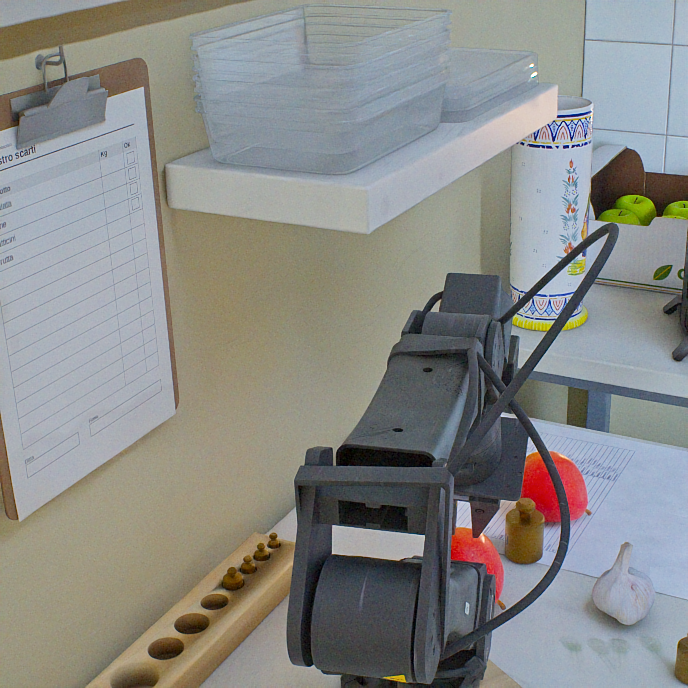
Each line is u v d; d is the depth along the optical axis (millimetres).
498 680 1026
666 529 1270
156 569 1152
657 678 1049
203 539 1218
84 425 996
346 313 1420
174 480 1155
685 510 1304
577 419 2305
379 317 1501
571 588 1178
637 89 2029
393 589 657
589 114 1559
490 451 967
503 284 1880
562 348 1594
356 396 1479
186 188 1051
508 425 1025
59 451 972
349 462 728
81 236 957
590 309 1719
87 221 960
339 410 1444
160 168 1057
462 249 1708
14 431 921
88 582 1060
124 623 1118
